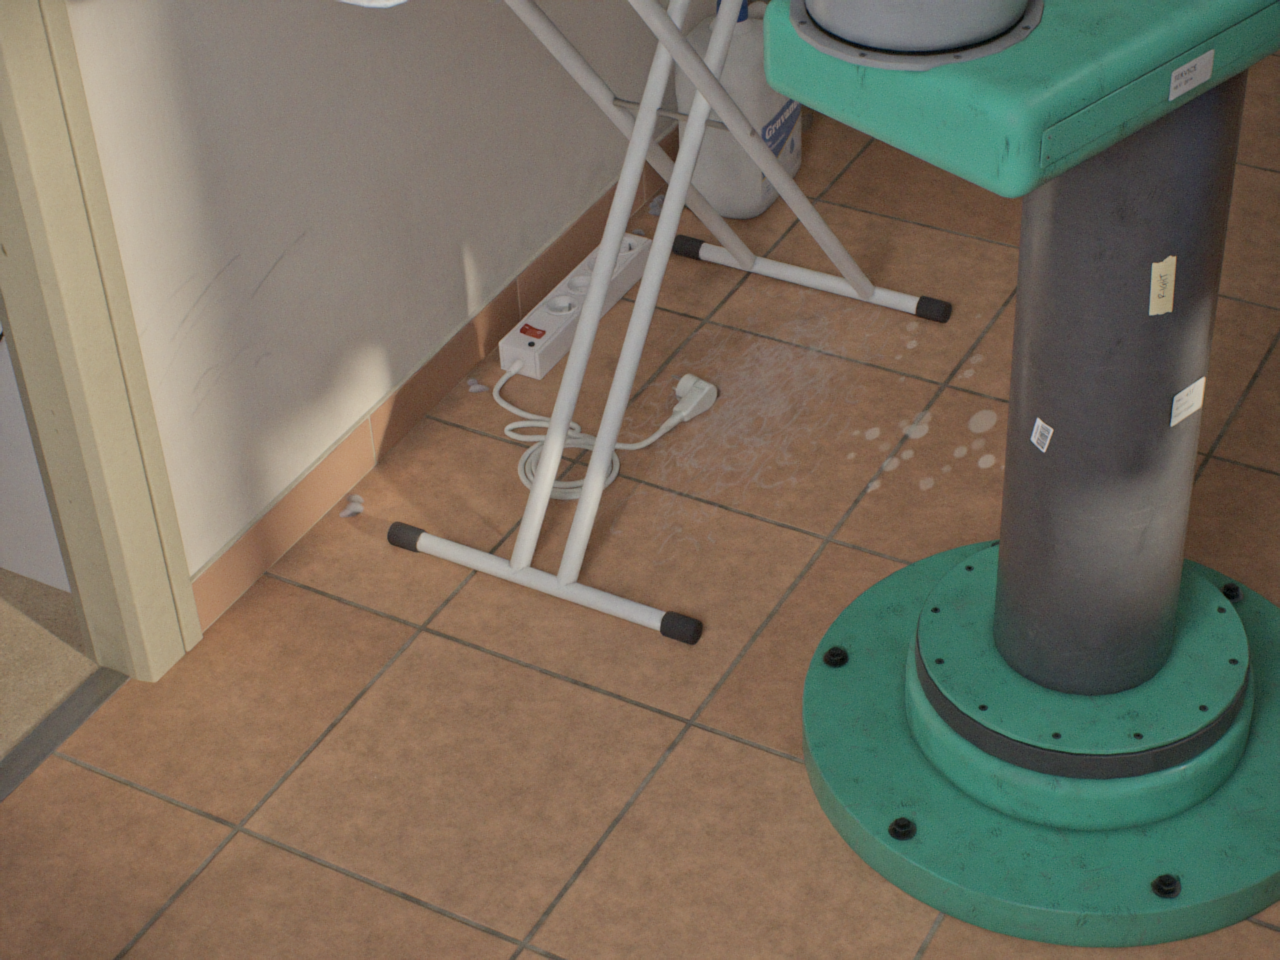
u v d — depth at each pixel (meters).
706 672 2.400
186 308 2.315
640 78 3.062
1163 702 2.131
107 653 2.431
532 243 2.920
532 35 2.778
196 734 2.361
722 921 2.130
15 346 2.201
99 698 2.407
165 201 2.238
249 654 2.455
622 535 2.587
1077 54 1.616
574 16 2.857
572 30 2.863
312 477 2.593
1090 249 1.853
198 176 2.274
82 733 2.370
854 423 2.735
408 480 2.686
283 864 2.212
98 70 2.101
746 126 2.432
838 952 2.094
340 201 2.508
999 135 1.580
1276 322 2.862
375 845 2.226
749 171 3.064
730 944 2.107
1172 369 1.924
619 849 2.207
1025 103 1.570
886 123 1.662
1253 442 2.670
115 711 2.394
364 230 2.566
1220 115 1.788
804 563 2.534
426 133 2.626
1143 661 2.132
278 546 2.569
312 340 2.533
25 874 2.217
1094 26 1.649
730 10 2.460
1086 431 1.960
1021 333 1.968
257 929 2.148
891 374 2.812
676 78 3.028
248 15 2.275
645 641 2.443
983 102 1.582
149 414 2.285
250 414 2.466
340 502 2.659
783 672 2.395
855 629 2.371
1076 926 2.068
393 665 2.431
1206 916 2.073
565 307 2.914
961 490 2.624
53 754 2.347
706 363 2.848
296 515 2.585
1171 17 1.657
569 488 2.660
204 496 2.431
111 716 2.388
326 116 2.441
